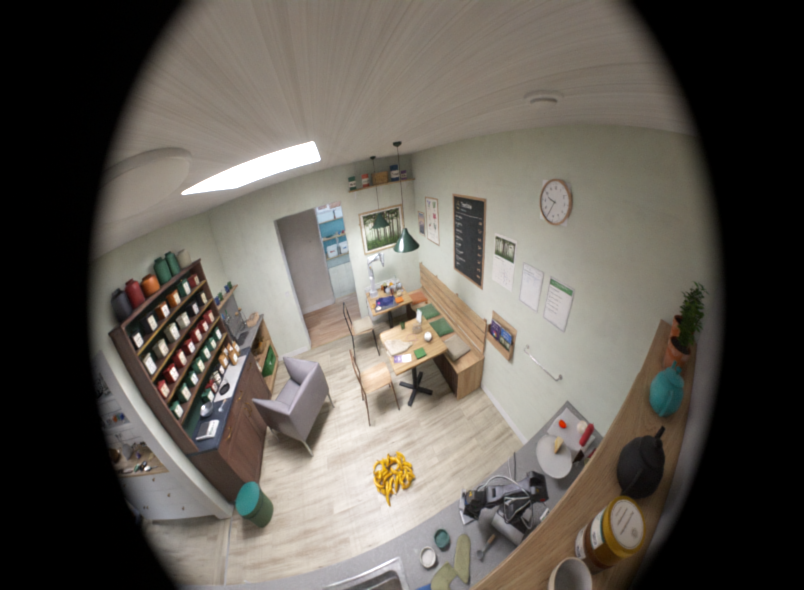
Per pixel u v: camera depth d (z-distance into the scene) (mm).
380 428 2489
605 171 854
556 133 1086
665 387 361
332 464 2152
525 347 1786
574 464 1035
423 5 221
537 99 582
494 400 2494
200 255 2145
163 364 1132
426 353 2355
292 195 2882
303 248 4457
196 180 725
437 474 1979
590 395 1195
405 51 351
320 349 3834
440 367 3032
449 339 2877
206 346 1941
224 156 633
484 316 2409
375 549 911
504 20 243
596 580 202
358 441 2371
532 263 1576
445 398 2721
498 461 1960
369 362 3440
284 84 355
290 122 604
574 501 338
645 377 494
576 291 1224
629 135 661
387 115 839
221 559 1184
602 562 190
